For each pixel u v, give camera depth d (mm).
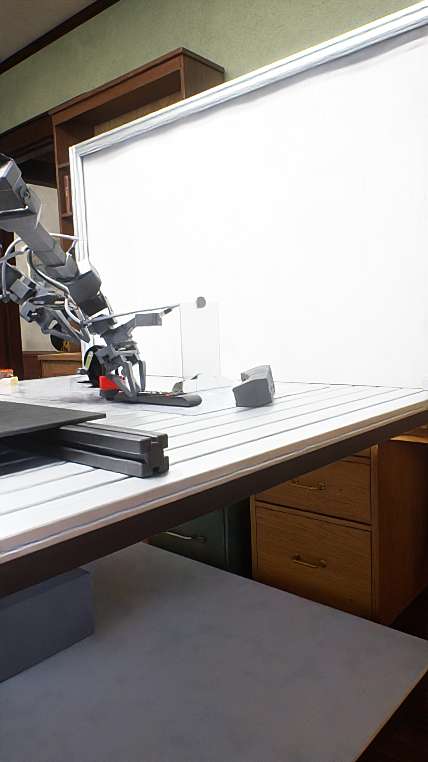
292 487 1585
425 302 1182
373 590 1453
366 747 921
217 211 1529
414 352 1207
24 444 720
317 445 751
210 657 1169
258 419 895
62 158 2822
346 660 1141
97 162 1856
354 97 1245
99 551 499
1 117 3579
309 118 1317
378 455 1409
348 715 982
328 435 779
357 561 1474
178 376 1701
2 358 3796
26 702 1050
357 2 2012
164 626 1297
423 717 1291
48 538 450
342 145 1274
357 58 1232
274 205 1409
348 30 2044
